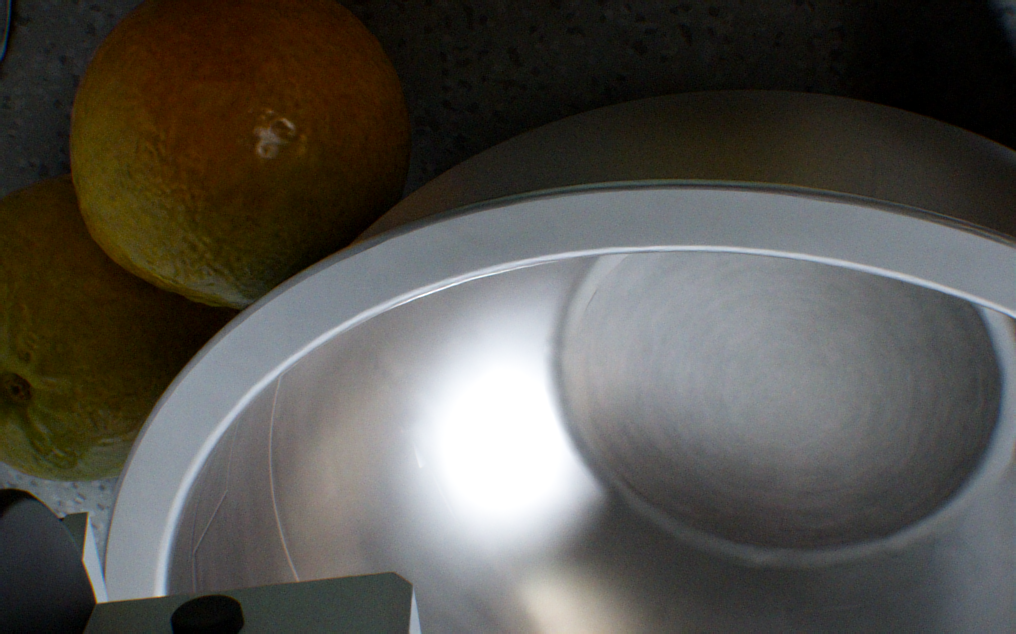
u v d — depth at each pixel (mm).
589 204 285
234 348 319
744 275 436
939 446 452
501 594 482
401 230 296
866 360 442
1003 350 431
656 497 483
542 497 482
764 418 460
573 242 289
